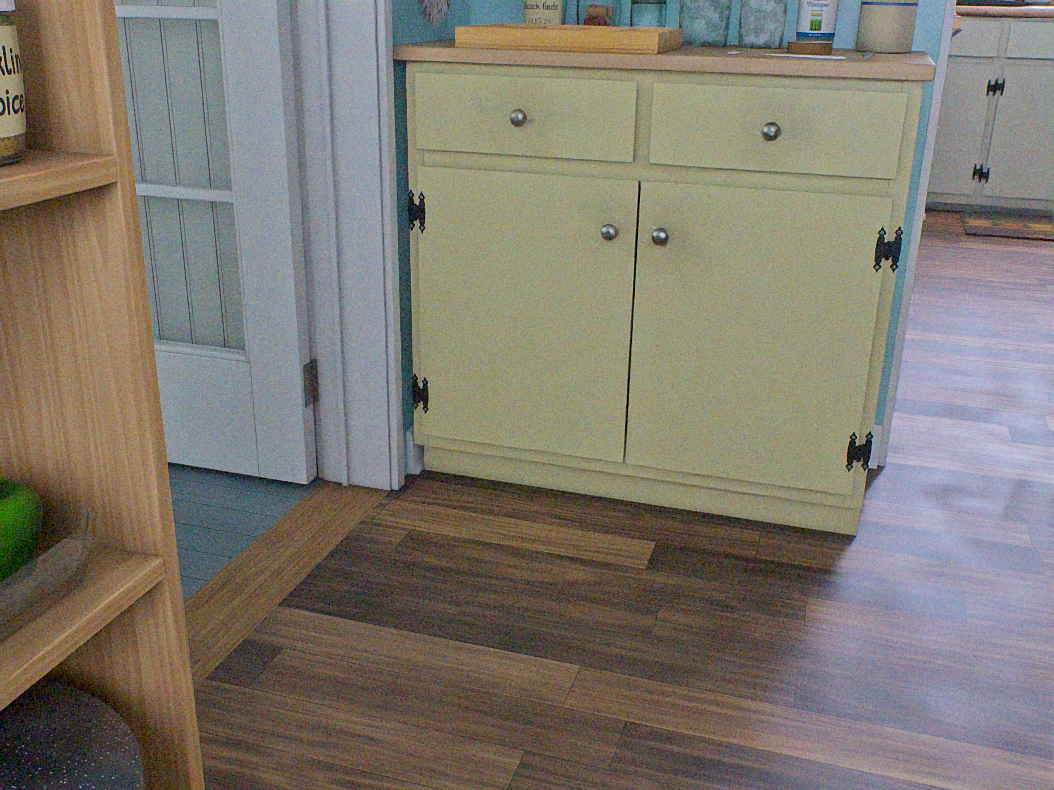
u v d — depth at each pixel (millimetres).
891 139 1694
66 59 773
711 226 1828
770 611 1759
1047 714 1519
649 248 1874
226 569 1856
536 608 1755
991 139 4809
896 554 1944
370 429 2117
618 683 1570
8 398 903
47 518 937
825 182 1759
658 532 2007
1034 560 1931
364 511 2068
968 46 4710
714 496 2068
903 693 1559
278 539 1958
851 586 1837
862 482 1916
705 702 1531
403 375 2147
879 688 1569
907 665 1624
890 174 1712
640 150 1833
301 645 1647
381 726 1470
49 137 800
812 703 1533
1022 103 4722
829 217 1764
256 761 1400
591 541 1971
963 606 1783
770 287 1833
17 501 824
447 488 2168
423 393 2112
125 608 867
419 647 1647
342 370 2081
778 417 1908
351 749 1425
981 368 2917
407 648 1644
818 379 1862
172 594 929
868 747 1446
